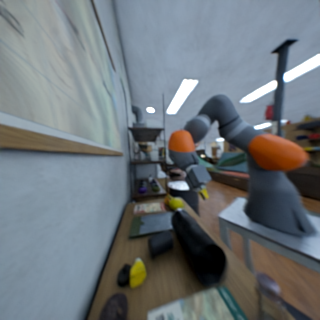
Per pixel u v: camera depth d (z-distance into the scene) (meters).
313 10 1.233
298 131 3.558
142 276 0.344
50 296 0.199
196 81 1.952
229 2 1.084
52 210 0.191
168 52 1.429
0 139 0.121
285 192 0.590
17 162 0.146
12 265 0.144
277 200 0.598
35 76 0.174
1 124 0.123
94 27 0.456
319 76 2.257
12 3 0.161
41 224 0.174
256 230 0.575
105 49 0.579
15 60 0.152
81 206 0.267
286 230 0.570
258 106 3.246
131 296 0.319
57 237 0.204
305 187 3.115
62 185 0.210
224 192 3.430
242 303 0.306
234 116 0.646
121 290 0.333
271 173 0.667
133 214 0.683
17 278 0.150
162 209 0.710
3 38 0.144
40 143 0.158
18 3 0.168
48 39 0.210
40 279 0.180
